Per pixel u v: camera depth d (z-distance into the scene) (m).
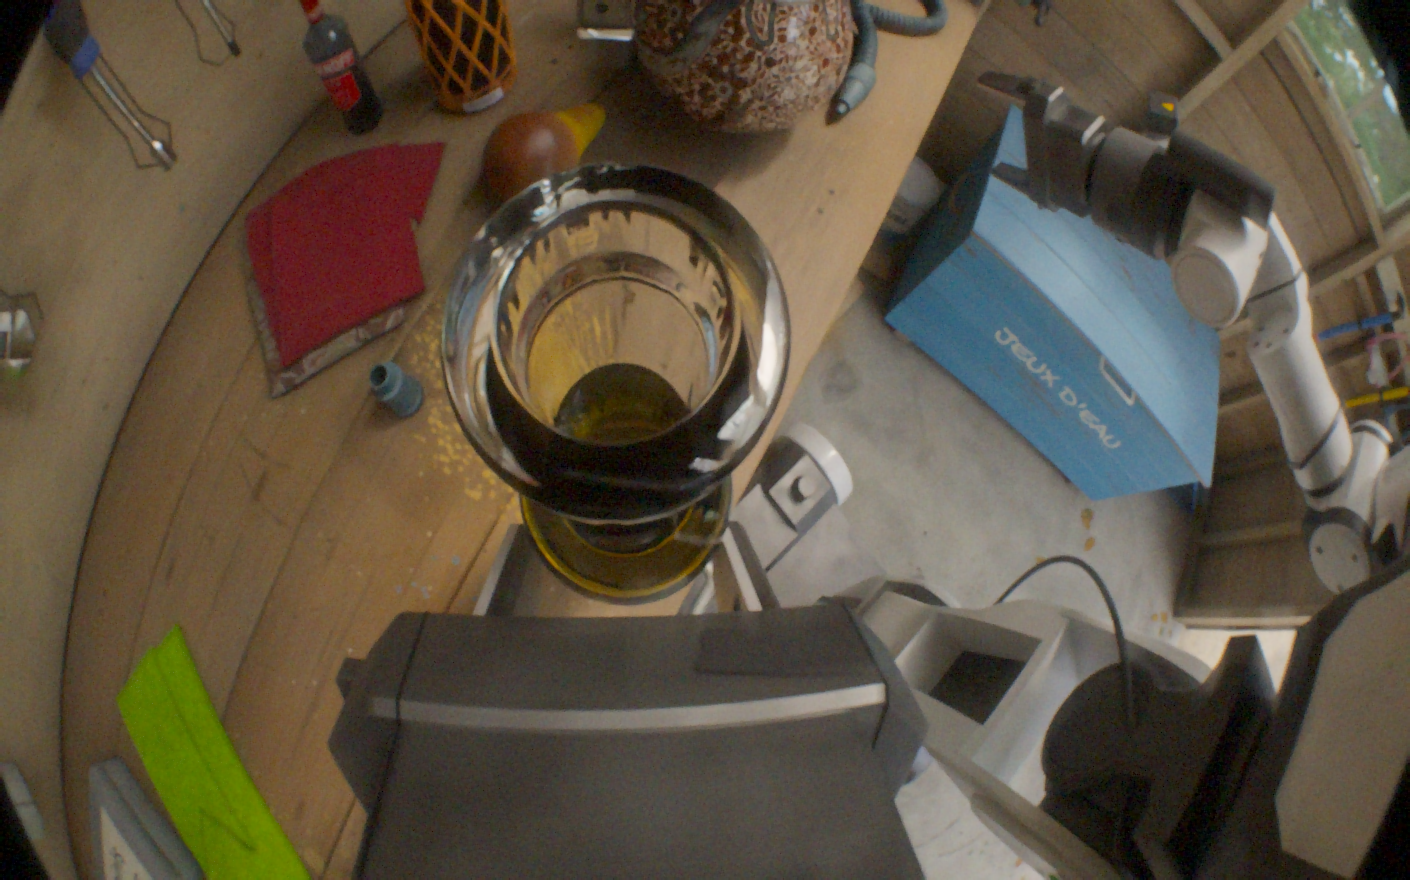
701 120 0.365
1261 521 1.132
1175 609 1.377
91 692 0.231
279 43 0.278
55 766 0.168
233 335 0.324
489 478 0.339
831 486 1.086
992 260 0.925
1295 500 0.987
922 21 0.461
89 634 0.244
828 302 0.395
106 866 0.144
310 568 0.308
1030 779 1.207
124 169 0.191
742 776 0.069
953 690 0.452
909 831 1.142
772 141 0.416
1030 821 0.247
